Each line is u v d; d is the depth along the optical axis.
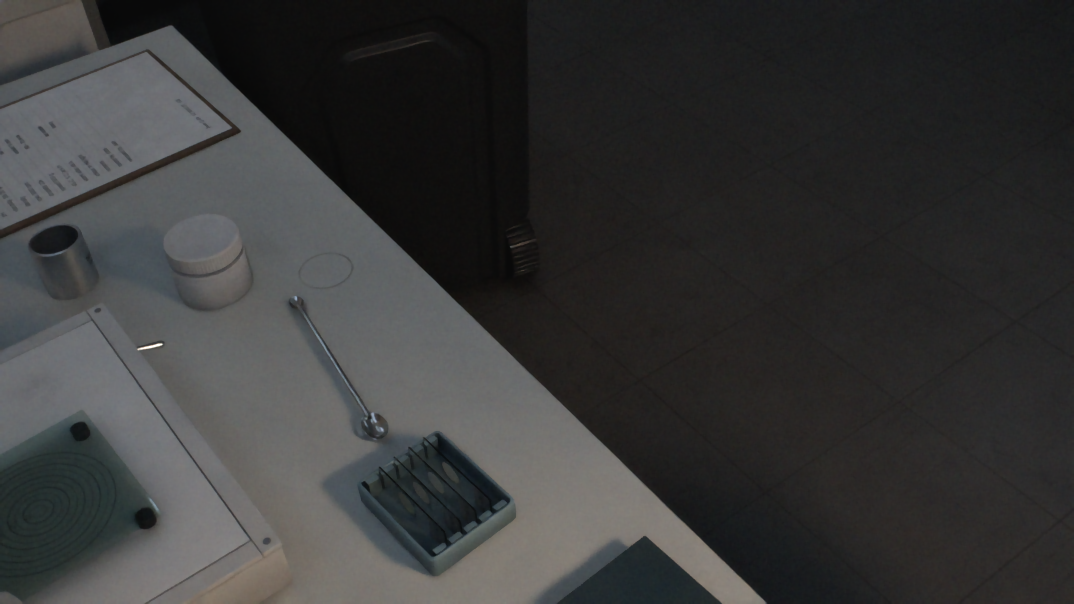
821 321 2.183
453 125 2.000
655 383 2.089
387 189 2.031
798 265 2.306
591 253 2.371
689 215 2.445
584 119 2.739
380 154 1.980
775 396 2.048
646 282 2.294
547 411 0.858
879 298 2.221
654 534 0.771
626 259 2.350
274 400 0.883
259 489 0.819
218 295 0.955
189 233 0.954
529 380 0.883
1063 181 2.459
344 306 0.959
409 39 1.873
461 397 0.874
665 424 2.014
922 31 2.951
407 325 0.937
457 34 1.904
